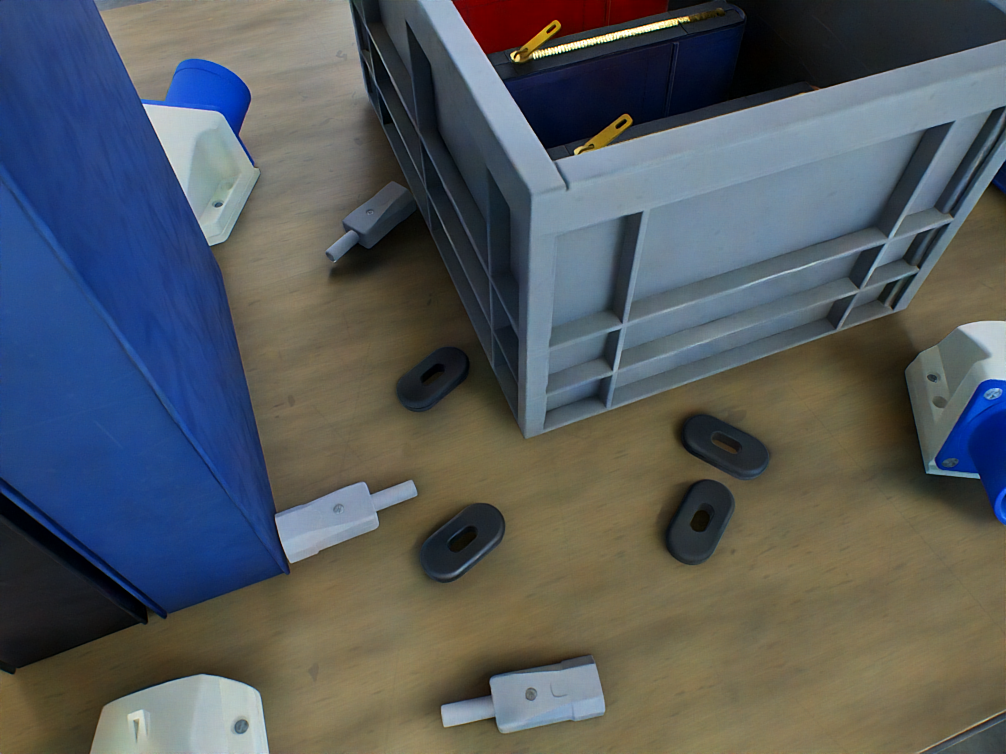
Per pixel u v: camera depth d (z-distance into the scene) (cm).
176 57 75.5
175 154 57.2
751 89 62.2
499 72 50.7
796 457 49.8
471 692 41.8
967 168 45.0
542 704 39.5
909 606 44.2
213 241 60.7
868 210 45.7
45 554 35.1
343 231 61.7
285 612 44.4
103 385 27.9
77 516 33.6
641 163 33.4
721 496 47.1
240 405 47.2
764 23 58.2
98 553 36.5
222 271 59.4
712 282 44.7
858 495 48.2
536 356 42.4
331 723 41.0
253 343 55.4
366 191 64.3
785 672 42.2
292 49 76.0
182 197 51.1
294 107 70.8
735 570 45.5
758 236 43.6
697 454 49.5
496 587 45.1
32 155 22.5
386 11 56.9
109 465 31.6
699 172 35.2
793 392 52.6
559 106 53.1
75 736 40.7
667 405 52.1
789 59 56.8
